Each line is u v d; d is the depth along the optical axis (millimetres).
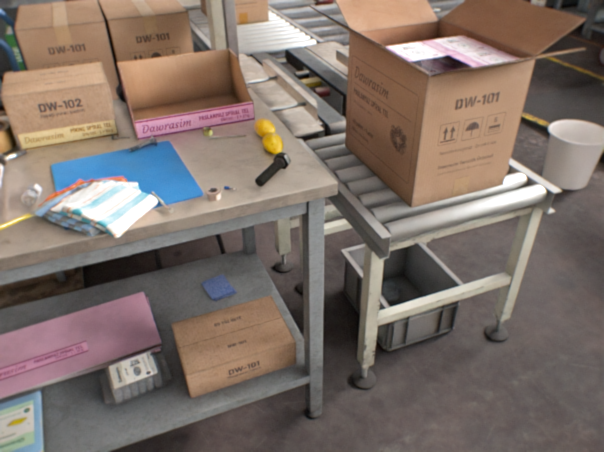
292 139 1262
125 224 954
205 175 1126
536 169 2783
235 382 1436
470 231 2338
